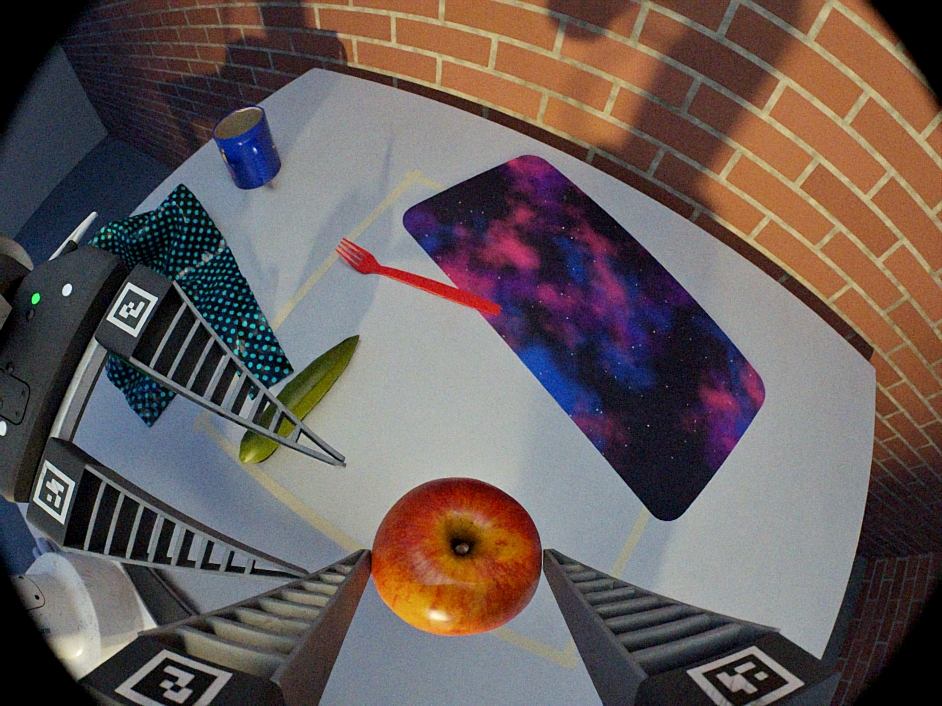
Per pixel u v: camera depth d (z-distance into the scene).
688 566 0.349
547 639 0.314
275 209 0.489
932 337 0.390
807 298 0.557
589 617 0.088
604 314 0.462
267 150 0.470
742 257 0.537
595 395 0.419
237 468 0.353
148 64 0.927
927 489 0.600
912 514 0.709
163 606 0.249
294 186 0.509
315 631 0.075
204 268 0.441
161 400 0.363
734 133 0.434
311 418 0.383
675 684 0.050
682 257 0.518
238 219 0.479
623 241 0.513
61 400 0.098
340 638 0.092
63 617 0.147
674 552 0.356
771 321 0.492
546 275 0.477
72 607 0.163
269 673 0.059
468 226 0.497
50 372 0.089
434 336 0.433
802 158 0.390
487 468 0.381
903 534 0.808
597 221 0.523
